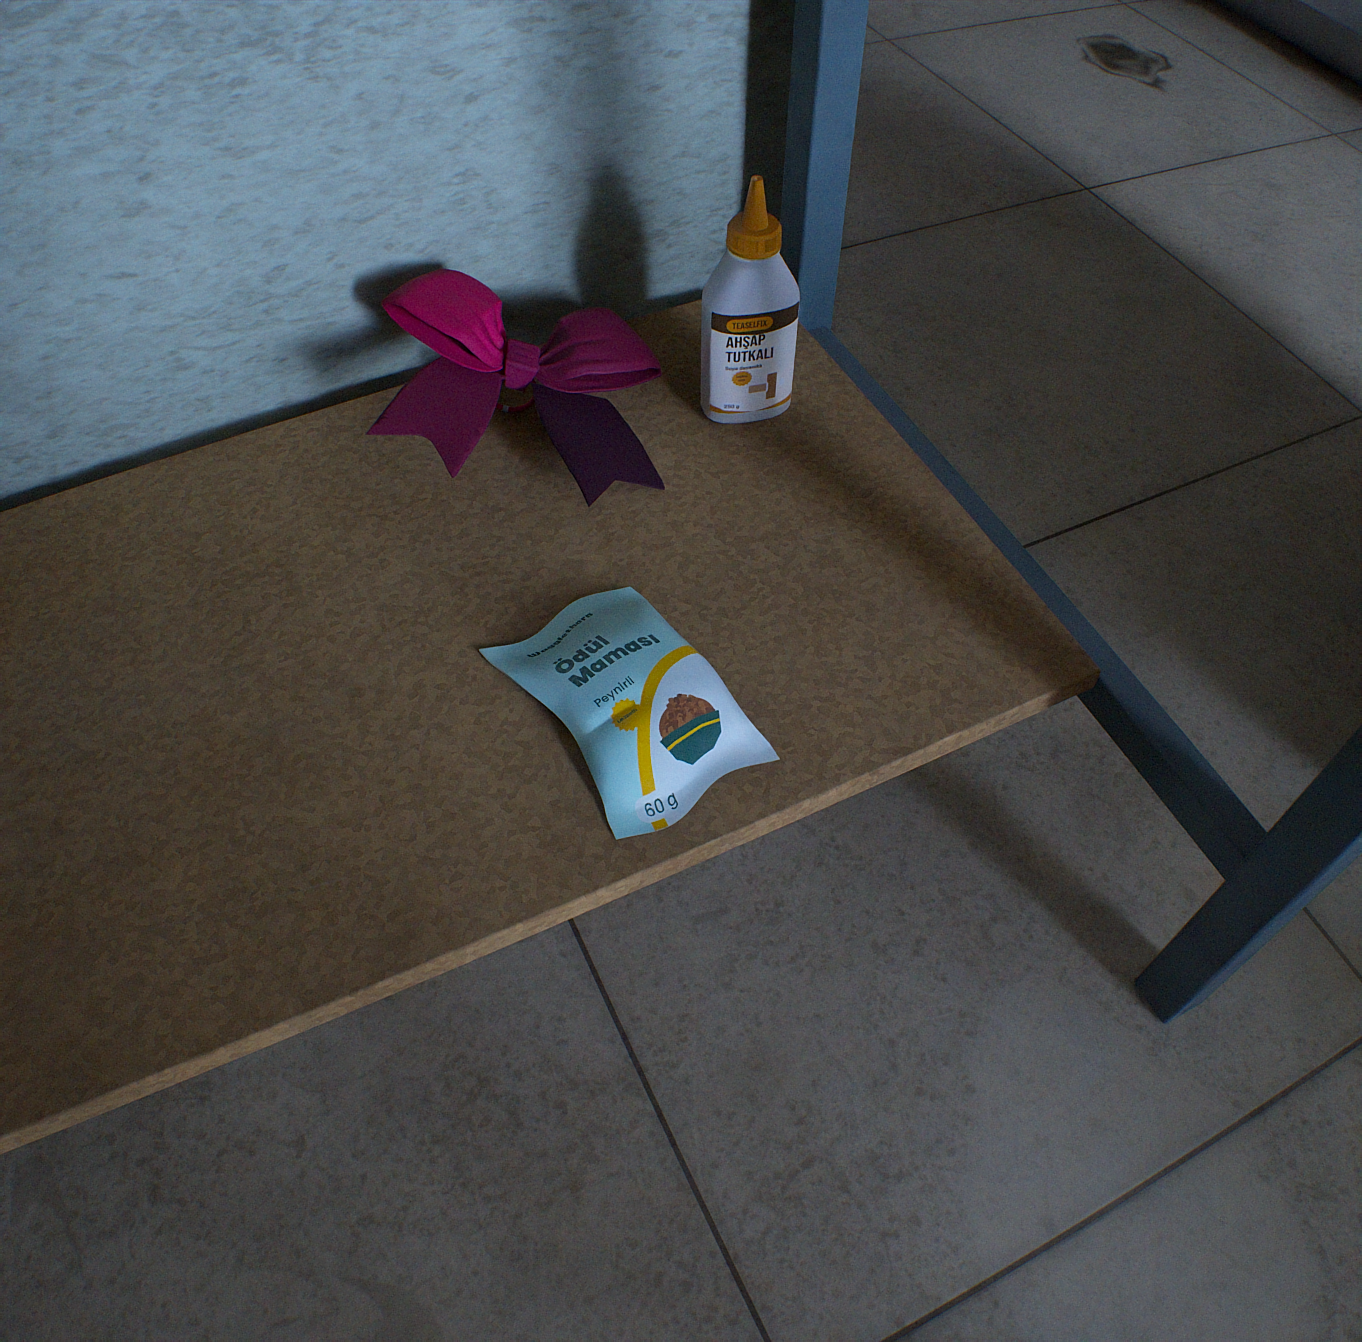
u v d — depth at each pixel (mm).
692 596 665
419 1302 604
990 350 1140
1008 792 819
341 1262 615
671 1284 615
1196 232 1299
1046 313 1183
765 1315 605
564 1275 616
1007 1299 611
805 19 675
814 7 661
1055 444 1054
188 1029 499
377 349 777
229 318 705
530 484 720
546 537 692
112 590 659
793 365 738
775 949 742
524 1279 614
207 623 645
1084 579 949
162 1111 663
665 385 783
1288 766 837
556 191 748
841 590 670
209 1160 646
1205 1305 608
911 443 781
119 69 562
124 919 531
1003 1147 664
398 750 595
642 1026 708
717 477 727
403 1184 644
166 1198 631
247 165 637
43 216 600
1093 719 860
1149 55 1611
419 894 545
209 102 599
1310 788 516
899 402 1084
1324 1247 626
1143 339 1161
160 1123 658
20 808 566
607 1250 625
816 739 605
